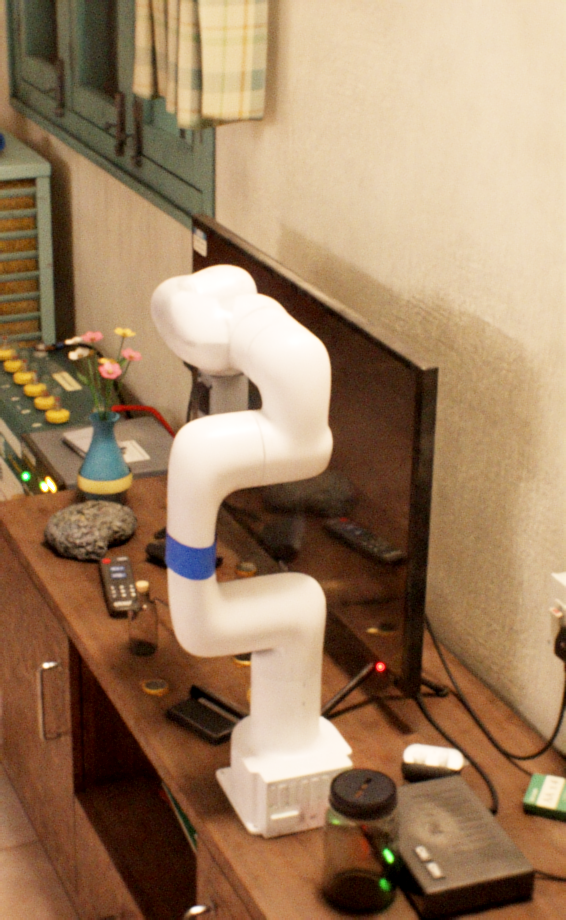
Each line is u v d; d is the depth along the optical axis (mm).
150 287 3272
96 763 2458
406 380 1930
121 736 2459
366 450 2056
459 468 2208
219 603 1803
